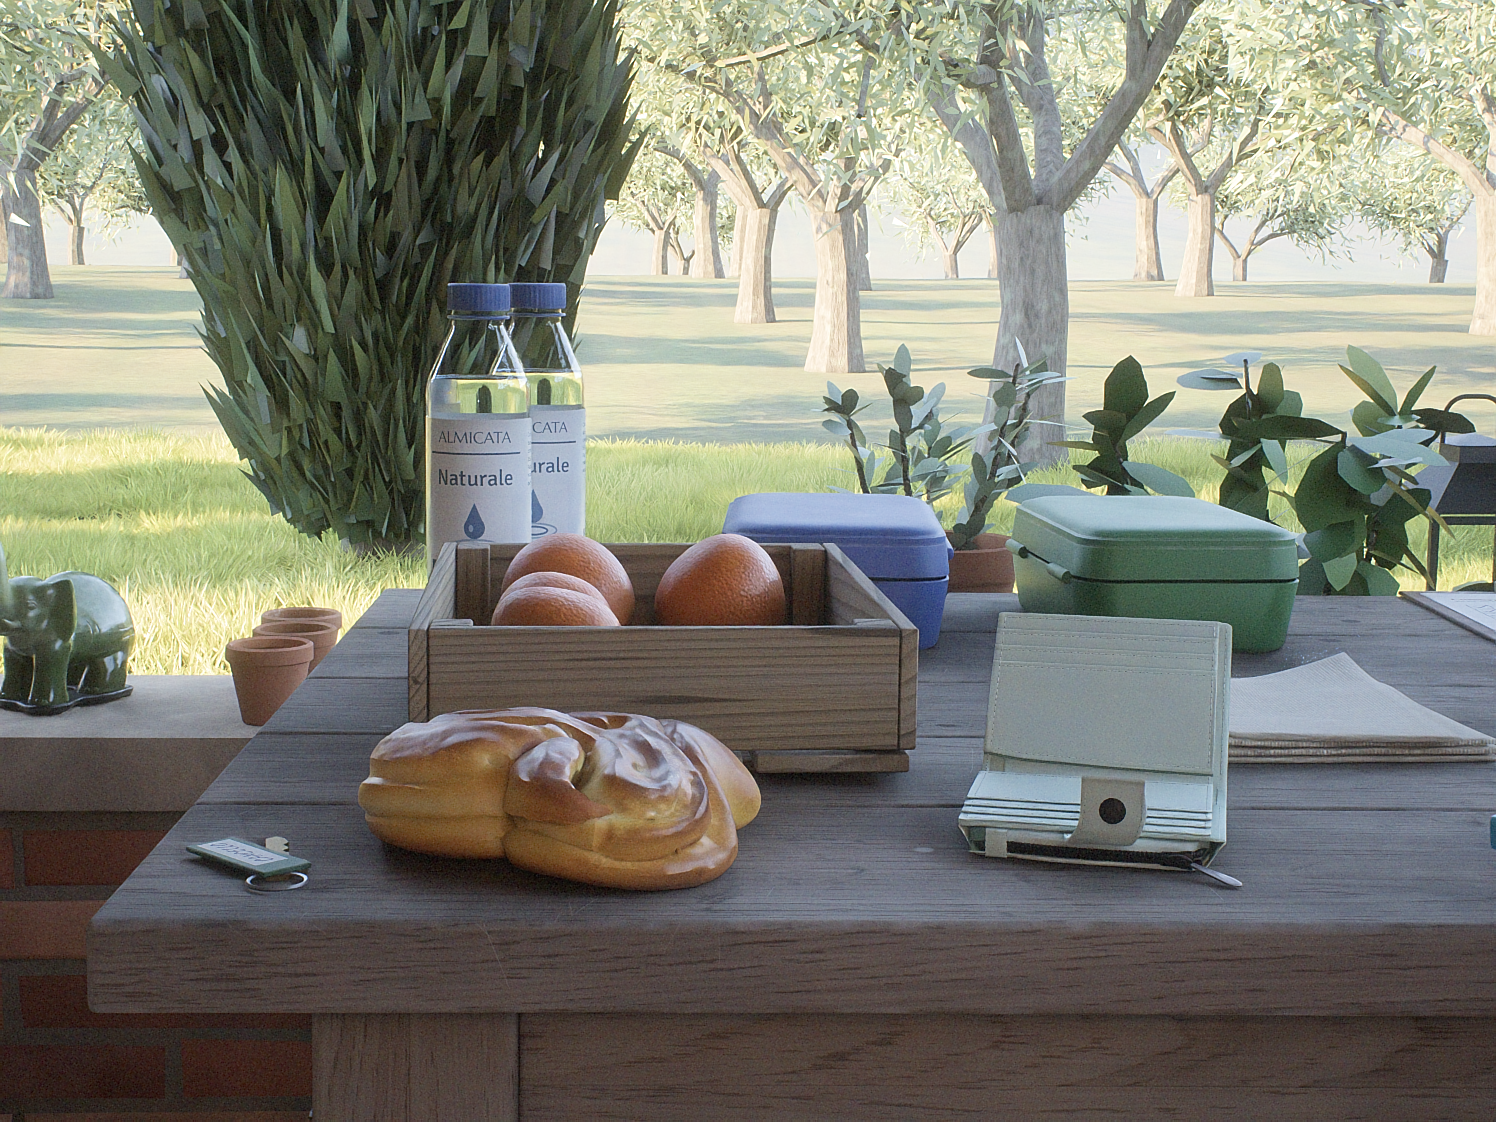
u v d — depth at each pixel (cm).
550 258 624.4
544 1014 83.4
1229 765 103.9
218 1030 209.4
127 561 629.9
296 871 83.2
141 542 659.8
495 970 78.2
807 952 78.4
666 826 81.3
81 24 2386.2
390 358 614.8
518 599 101.6
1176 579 132.5
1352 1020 84.3
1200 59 2664.5
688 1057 83.8
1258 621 133.6
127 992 77.9
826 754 98.5
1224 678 97.4
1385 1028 84.4
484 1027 82.6
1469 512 212.7
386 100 594.5
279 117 598.5
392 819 85.1
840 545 131.9
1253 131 2825.1
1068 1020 84.0
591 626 97.4
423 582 588.1
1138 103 950.4
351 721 111.3
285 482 630.0
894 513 139.1
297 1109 210.6
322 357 606.0
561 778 81.7
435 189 613.6
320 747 105.3
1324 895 82.5
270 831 89.8
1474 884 84.3
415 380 624.4
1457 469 215.7
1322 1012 79.3
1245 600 133.2
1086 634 99.0
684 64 1772.1
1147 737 95.1
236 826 90.5
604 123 641.2
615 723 90.1
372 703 115.8
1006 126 948.1
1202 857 87.1
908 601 132.2
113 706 215.5
